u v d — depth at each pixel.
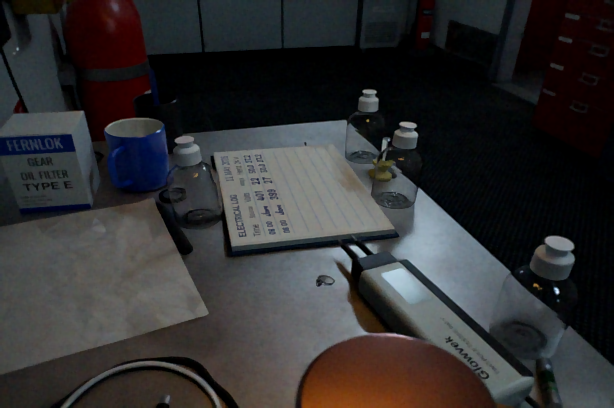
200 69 4.111
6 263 0.590
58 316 0.513
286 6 4.227
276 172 0.790
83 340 0.485
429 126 3.084
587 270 1.827
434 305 0.491
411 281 0.523
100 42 1.514
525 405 0.431
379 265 0.555
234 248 0.613
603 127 2.482
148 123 0.762
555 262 0.427
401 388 0.206
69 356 0.468
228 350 0.479
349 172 0.795
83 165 0.683
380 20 4.637
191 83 3.758
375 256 0.568
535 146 2.838
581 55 2.541
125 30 1.539
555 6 4.041
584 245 1.969
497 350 0.440
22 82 1.088
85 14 1.485
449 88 3.799
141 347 0.480
